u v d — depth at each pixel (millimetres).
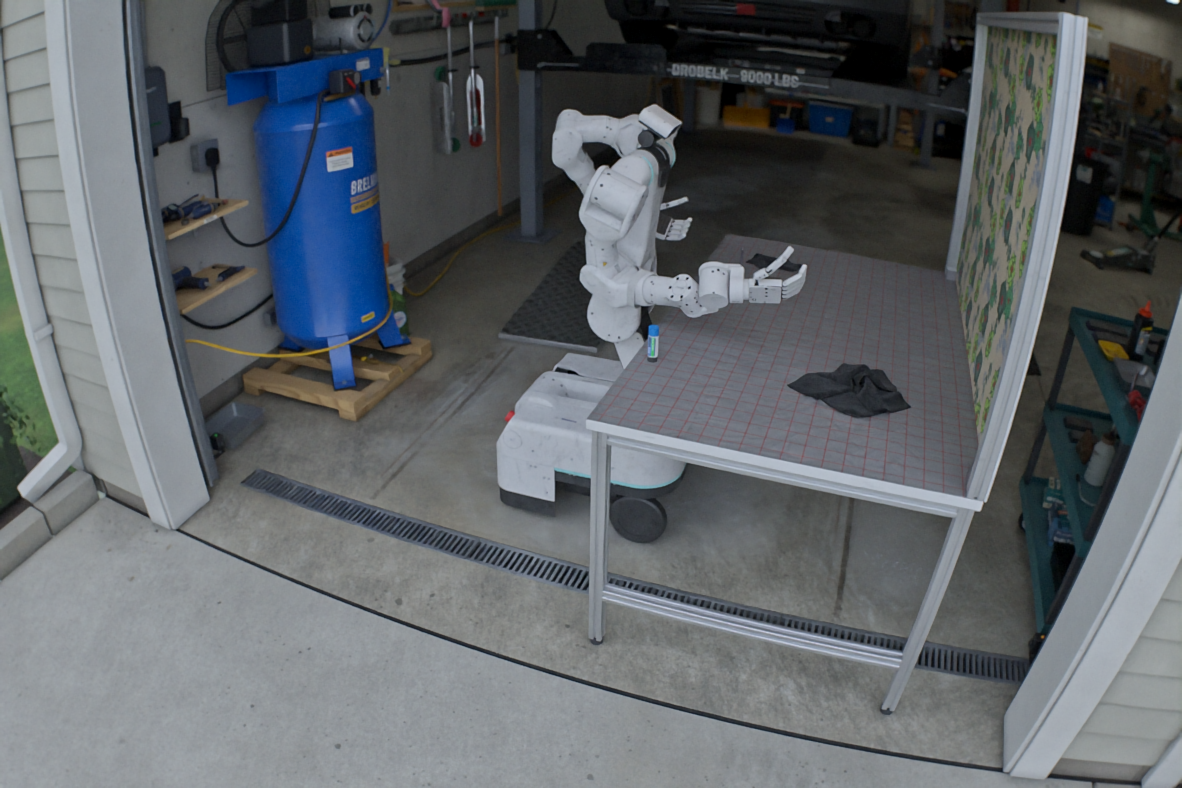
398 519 2580
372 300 3180
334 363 3146
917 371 1966
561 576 2353
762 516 2608
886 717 1832
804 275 1930
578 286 4194
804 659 2036
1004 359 1344
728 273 1969
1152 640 1318
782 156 7740
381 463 2857
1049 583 2009
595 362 2758
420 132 4271
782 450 1638
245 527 2491
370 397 3181
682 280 1998
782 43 4193
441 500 2671
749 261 2645
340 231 2936
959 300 2412
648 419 1745
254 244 2911
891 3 3557
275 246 2954
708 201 6035
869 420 1746
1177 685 1334
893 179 7155
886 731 1791
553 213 5659
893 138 9129
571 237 5165
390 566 2364
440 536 2503
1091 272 5079
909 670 1744
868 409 1775
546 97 5768
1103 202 6218
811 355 2035
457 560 2402
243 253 3148
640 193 1937
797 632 1847
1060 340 3937
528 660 2047
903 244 5296
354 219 2960
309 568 2334
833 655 1809
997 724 1762
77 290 2082
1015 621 2098
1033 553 2123
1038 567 2075
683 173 6854
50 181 1918
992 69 2053
